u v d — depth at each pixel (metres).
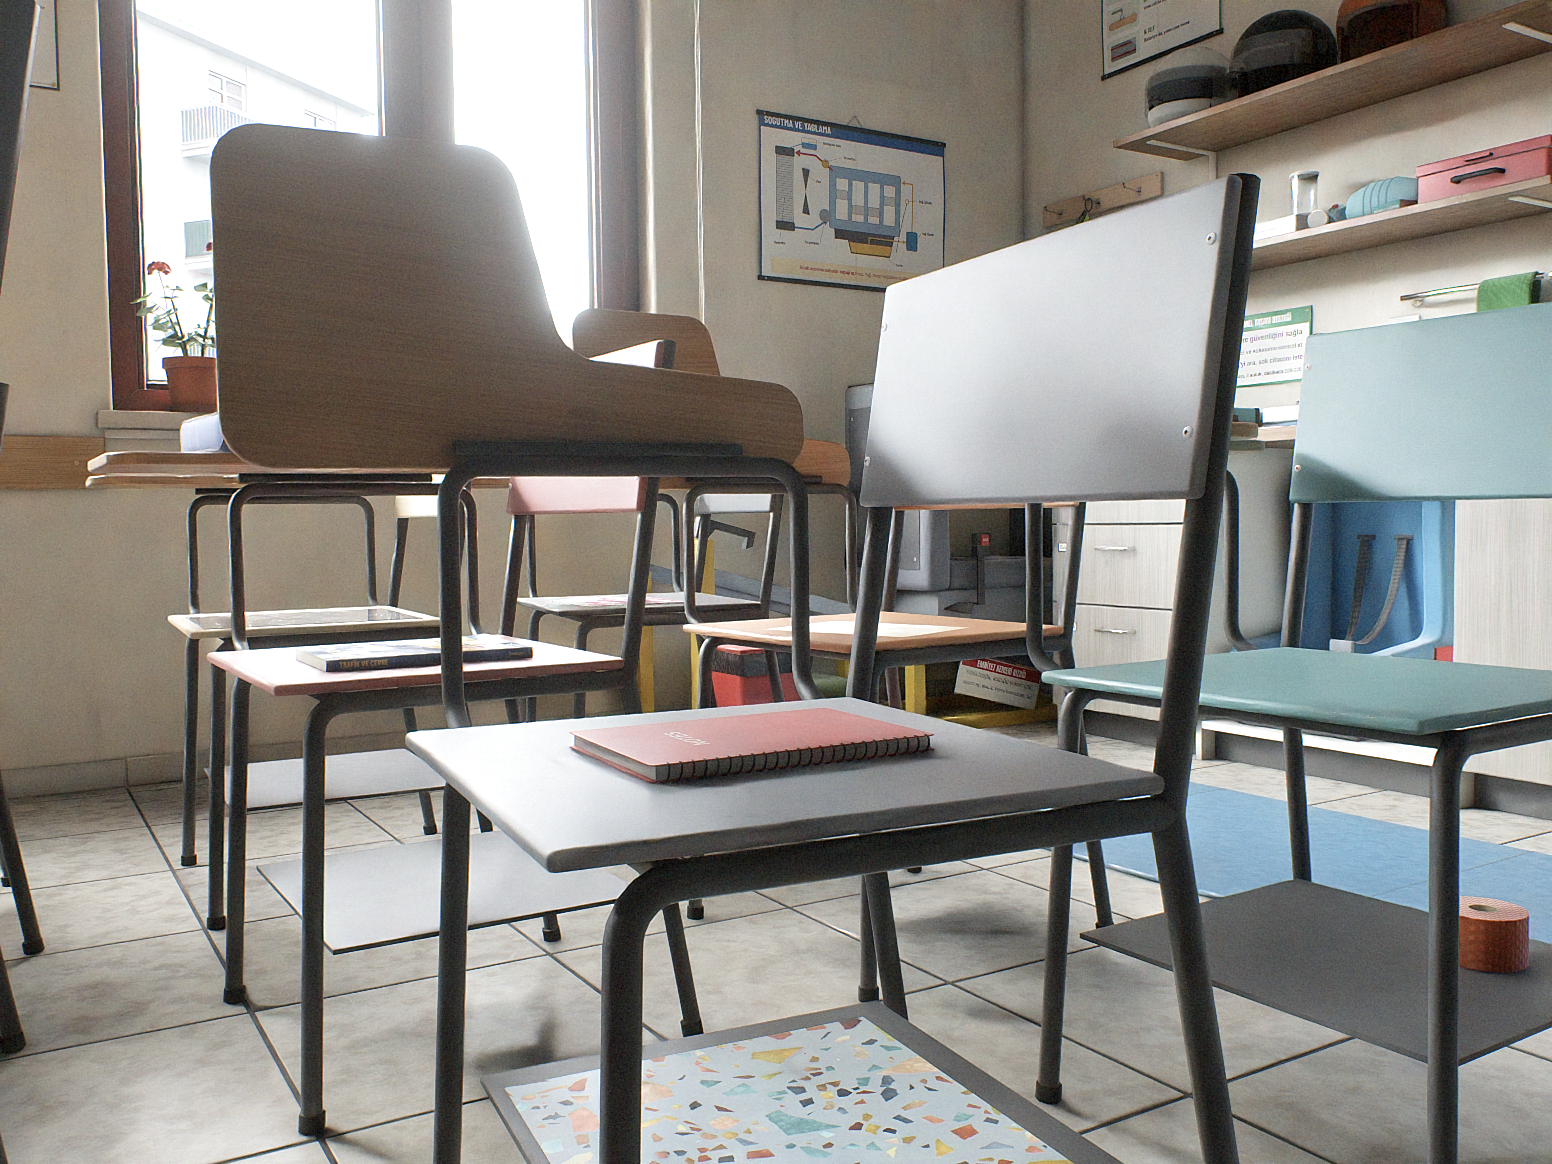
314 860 1.317
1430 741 1.045
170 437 3.089
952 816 0.733
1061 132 4.279
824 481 2.219
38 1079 1.455
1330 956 1.283
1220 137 3.601
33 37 0.508
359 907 1.493
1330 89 3.198
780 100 3.934
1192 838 2.414
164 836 2.586
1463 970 1.238
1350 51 3.156
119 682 3.064
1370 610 3.223
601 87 3.711
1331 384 1.509
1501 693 1.126
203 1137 1.313
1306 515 1.531
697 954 1.846
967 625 1.889
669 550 3.795
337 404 1.058
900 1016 1.147
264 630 2.023
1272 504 3.328
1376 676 1.252
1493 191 2.801
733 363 3.883
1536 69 2.975
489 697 1.417
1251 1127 1.303
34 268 2.944
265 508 3.218
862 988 1.652
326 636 2.065
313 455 1.048
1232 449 1.491
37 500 2.963
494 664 1.465
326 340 1.058
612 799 0.752
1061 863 1.349
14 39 0.498
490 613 3.524
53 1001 1.694
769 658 2.467
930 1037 1.100
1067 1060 1.470
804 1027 1.125
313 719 1.319
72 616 3.008
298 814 2.767
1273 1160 1.236
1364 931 1.357
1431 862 1.011
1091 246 0.910
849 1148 0.907
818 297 4.029
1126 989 1.687
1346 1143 1.267
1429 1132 1.010
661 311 3.755
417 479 1.856
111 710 3.057
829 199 4.032
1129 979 1.722
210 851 1.986
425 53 3.450
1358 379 1.480
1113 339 0.876
